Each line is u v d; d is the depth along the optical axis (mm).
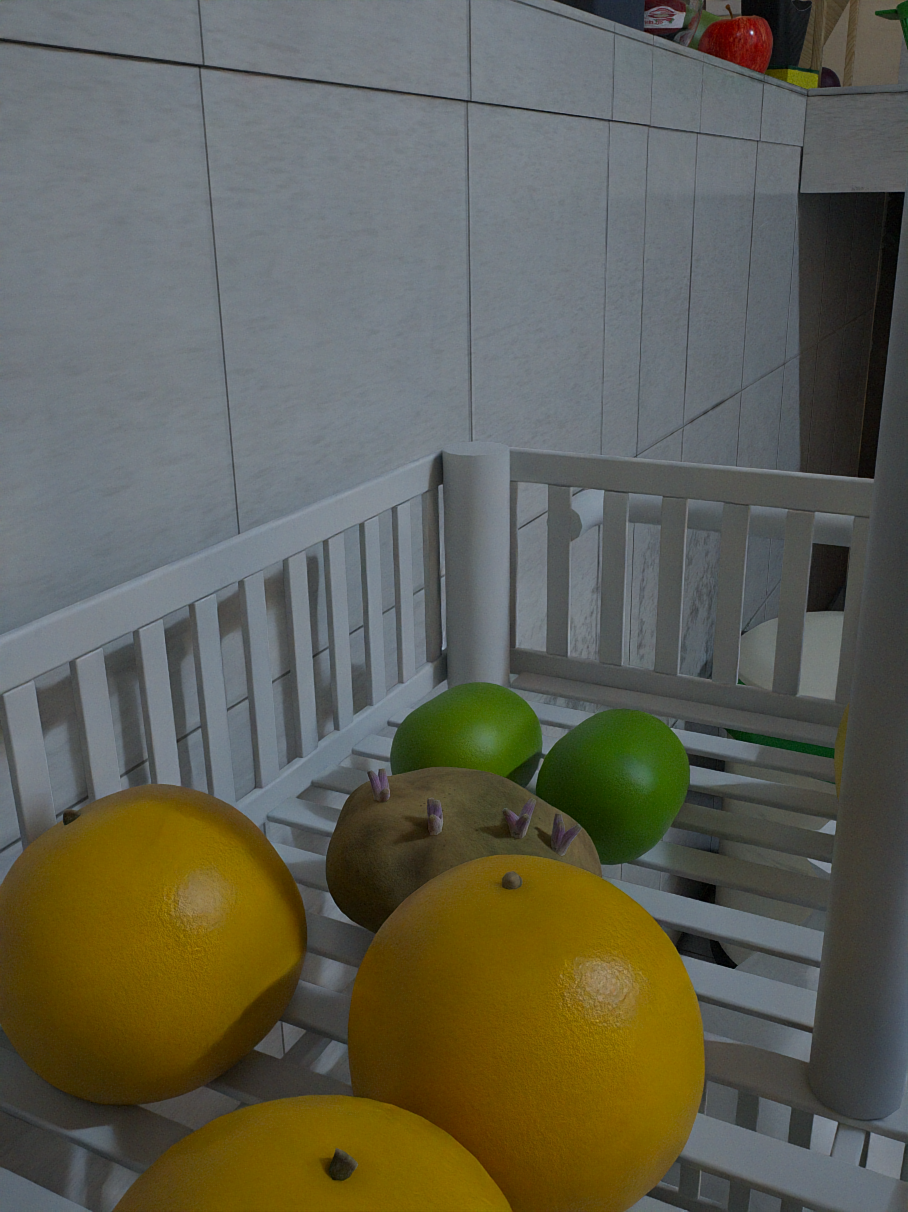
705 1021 854
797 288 1390
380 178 523
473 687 383
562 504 464
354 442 535
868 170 1277
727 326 1117
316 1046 283
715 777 403
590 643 881
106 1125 256
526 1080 201
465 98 579
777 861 1147
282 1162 162
